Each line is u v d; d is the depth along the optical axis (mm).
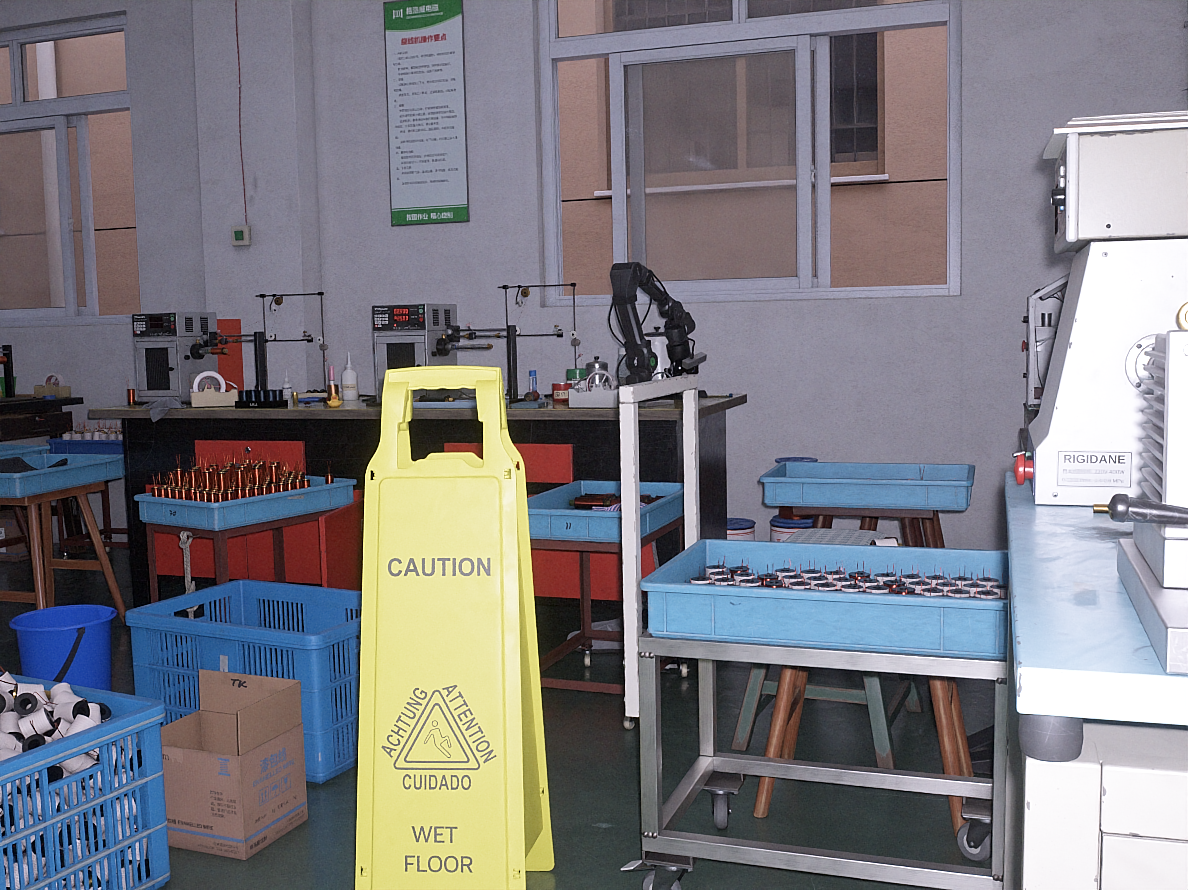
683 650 1970
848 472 3517
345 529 3571
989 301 4416
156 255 5577
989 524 4495
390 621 1895
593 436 3644
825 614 1886
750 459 4766
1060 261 4323
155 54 5470
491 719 1871
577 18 6547
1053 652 708
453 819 1862
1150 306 1205
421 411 3767
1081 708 671
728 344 4748
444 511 1904
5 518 5457
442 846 1859
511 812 1864
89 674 3171
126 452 4213
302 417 3909
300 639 2646
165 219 5541
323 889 2179
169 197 5522
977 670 1812
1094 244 1216
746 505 4790
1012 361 4411
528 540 2050
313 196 5232
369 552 1915
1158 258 1198
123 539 5804
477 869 1852
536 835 2156
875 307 4550
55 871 1983
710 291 4811
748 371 4733
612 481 3532
